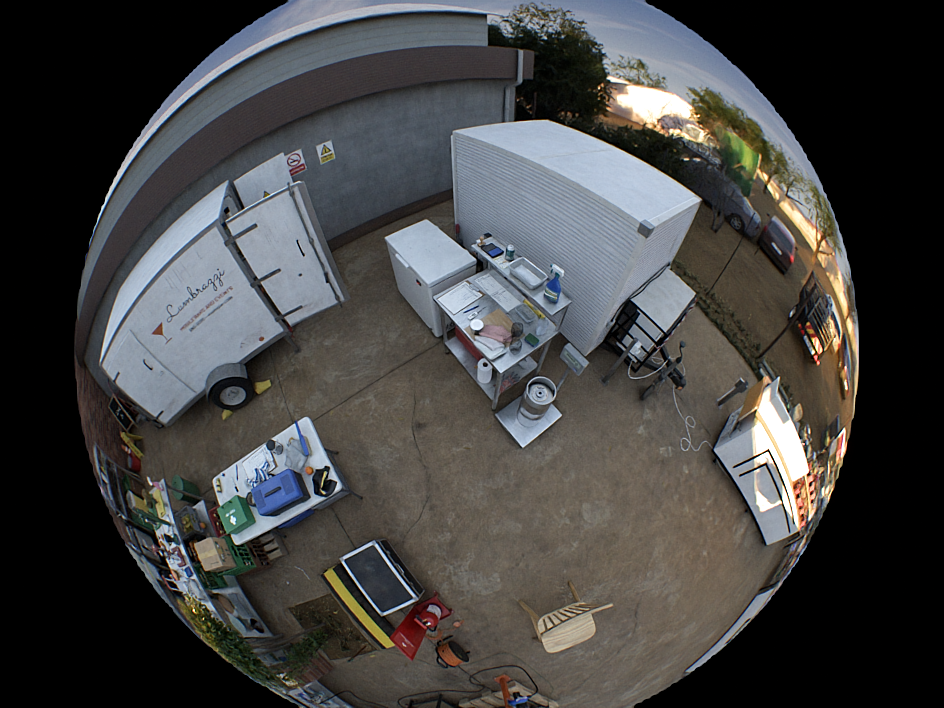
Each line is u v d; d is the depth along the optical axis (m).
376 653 1.425
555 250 2.281
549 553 2.026
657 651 1.069
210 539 1.211
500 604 1.786
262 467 1.702
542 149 2.053
